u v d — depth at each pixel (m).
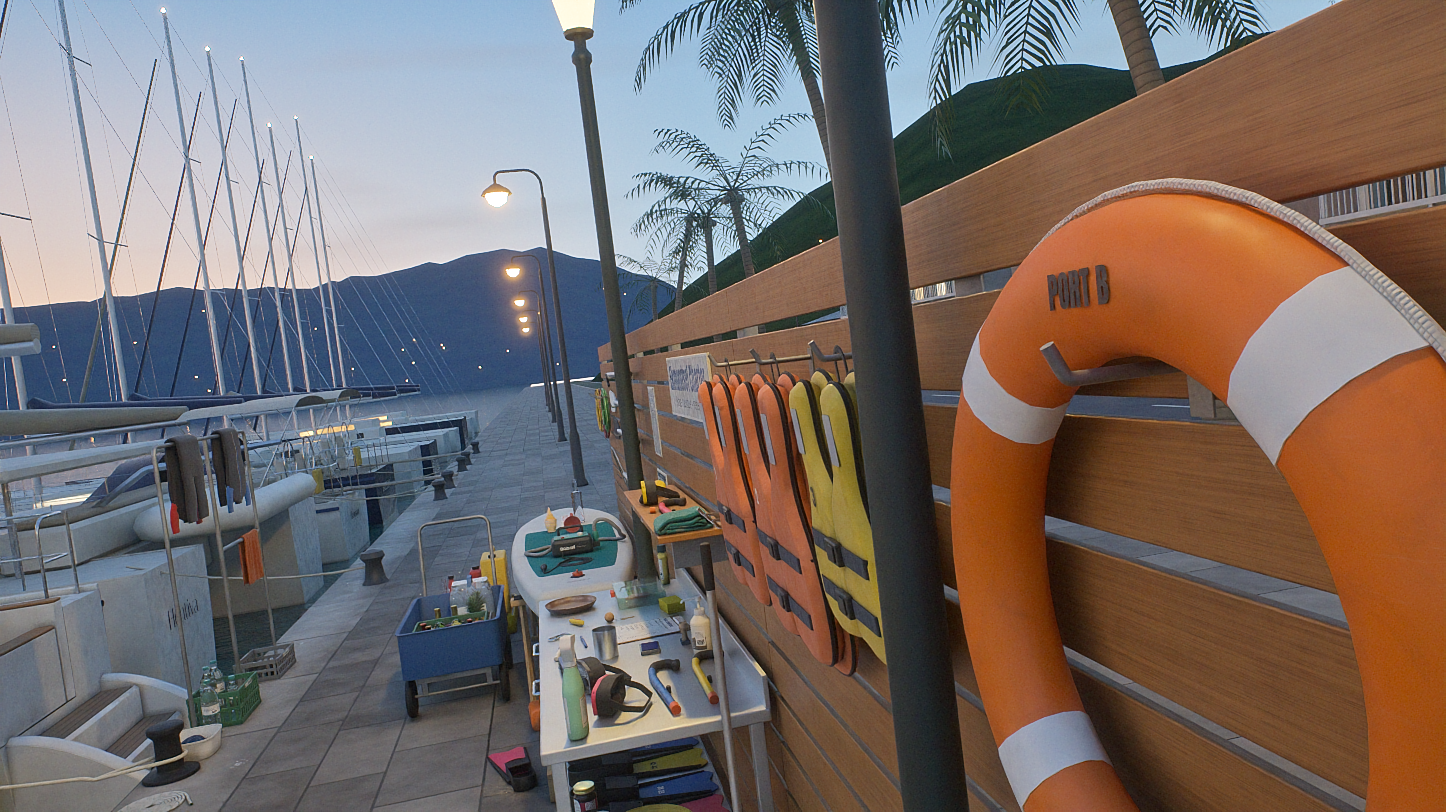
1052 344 0.742
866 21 1.149
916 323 1.326
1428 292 0.574
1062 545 1.021
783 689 2.492
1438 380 0.502
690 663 3.038
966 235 1.145
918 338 1.326
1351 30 0.602
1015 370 0.877
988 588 0.992
